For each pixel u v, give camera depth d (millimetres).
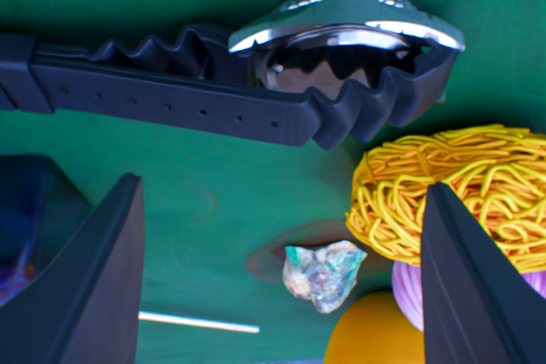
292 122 180
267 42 176
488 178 209
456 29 176
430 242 114
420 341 368
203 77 200
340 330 393
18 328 82
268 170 266
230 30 181
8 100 192
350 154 254
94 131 238
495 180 215
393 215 228
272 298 419
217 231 322
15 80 182
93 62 178
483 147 217
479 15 185
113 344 101
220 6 181
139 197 115
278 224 314
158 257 353
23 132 239
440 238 108
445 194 112
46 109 194
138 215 114
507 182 213
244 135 191
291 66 182
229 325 455
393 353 363
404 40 176
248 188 280
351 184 277
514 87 215
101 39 193
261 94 174
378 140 245
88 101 190
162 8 181
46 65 178
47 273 92
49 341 81
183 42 180
